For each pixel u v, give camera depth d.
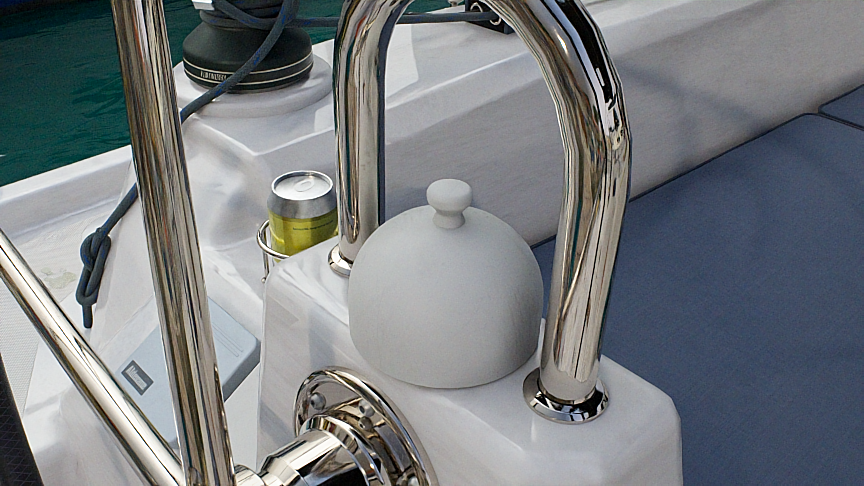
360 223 0.459
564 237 0.341
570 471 0.362
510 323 0.390
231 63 0.944
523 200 1.129
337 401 0.448
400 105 0.991
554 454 0.366
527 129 1.102
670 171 1.337
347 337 0.435
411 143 0.981
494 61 1.089
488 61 1.089
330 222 0.765
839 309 1.023
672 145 1.323
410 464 0.414
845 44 1.669
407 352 0.389
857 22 1.699
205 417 0.357
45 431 0.917
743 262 1.106
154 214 0.323
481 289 0.382
